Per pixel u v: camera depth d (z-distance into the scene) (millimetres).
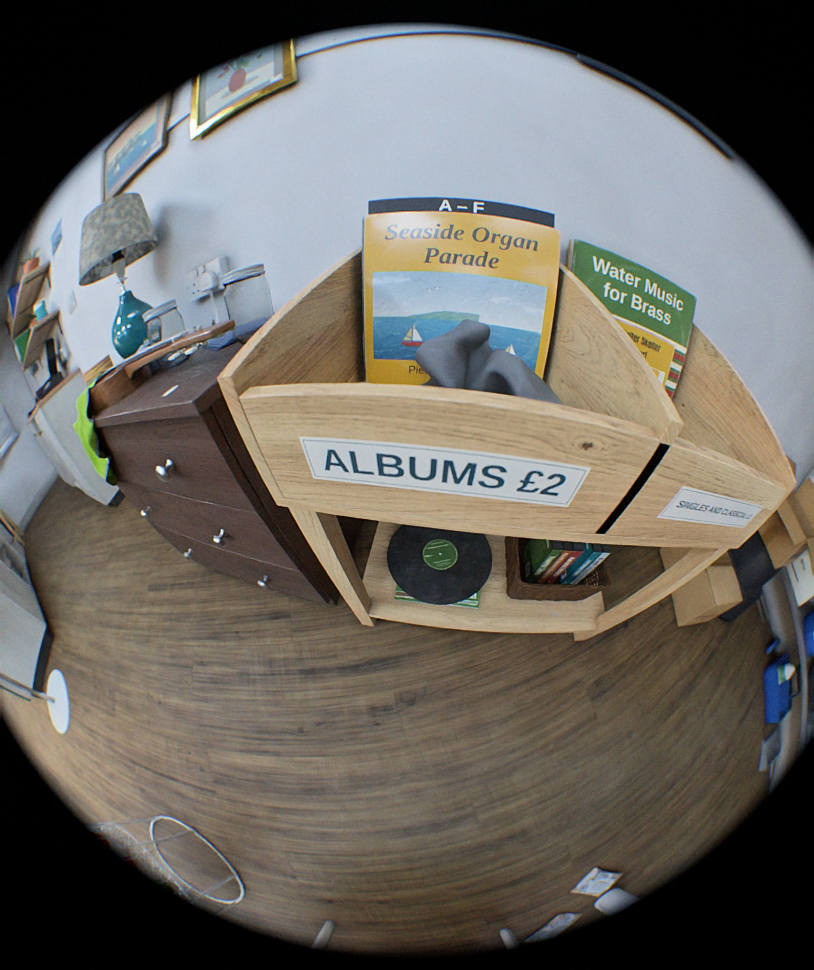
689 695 417
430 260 313
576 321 277
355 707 574
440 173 243
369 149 203
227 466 306
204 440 274
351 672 646
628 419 189
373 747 494
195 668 573
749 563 468
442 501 241
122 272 225
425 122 146
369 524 1004
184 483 365
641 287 275
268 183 240
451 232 278
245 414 197
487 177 235
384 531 821
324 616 760
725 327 253
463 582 675
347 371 406
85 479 753
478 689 609
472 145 182
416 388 174
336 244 373
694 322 297
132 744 265
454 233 278
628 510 208
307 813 316
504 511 238
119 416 241
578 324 273
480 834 279
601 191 185
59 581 579
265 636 696
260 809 288
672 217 146
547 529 249
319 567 642
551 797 333
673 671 510
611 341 203
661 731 371
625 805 218
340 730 523
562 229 282
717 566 552
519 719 534
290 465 236
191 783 271
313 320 269
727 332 257
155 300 417
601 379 233
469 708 572
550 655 657
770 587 490
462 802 368
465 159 211
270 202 280
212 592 775
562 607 635
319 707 565
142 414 234
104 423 259
